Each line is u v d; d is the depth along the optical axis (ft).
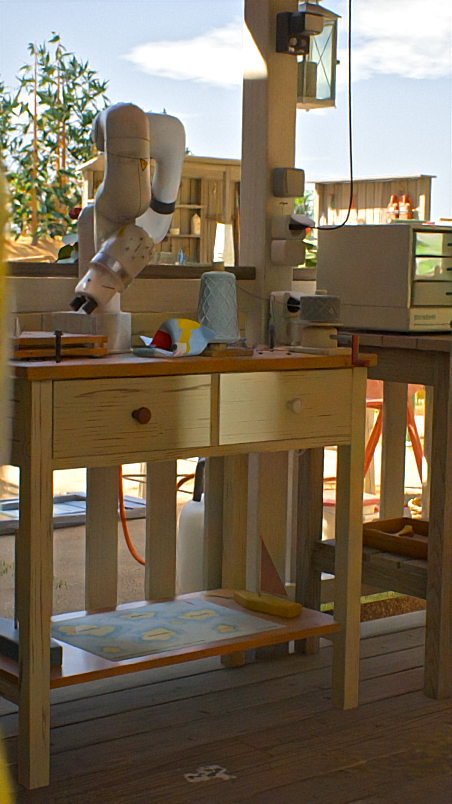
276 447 8.591
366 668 10.132
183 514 11.776
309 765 8.125
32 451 7.486
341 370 8.874
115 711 9.044
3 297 0.878
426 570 9.477
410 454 22.079
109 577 9.574
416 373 9.464
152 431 7.976
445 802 7.597
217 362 8.182
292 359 8.551
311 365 8.654
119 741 8.474
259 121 10.013
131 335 9.381
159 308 9.600
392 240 9.568
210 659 10.288
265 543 10.291
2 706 9.102
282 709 9.150
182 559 11.756
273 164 10.026
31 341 7.818
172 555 9.902
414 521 10.633
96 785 7.748
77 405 7.640
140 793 7.643
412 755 8.326
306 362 8.626
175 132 8.273
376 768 8.096
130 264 7.864
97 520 9.471
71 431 7.630
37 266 8.956
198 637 8.690
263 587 9.434
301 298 8.943
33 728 7.641
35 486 7.516
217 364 8.183
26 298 8.932
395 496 11.289
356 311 9.877
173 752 8.318
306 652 10.438
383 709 9.190
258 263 10.092
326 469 20.236
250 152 10.107
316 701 9.334
